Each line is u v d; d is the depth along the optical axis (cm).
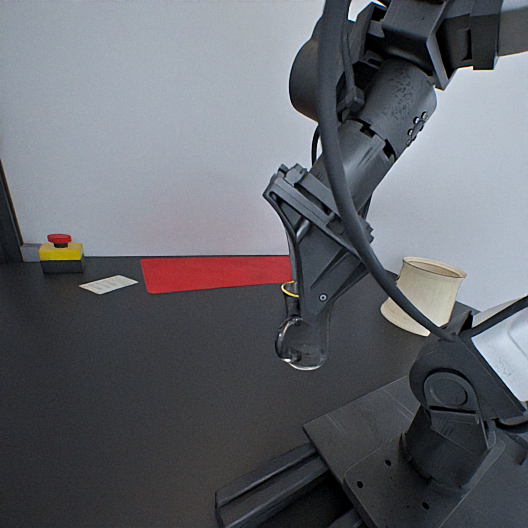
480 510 22.8
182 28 60.4
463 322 21.0
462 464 21.5
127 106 60.8
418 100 18.5
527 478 26.5
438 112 86.1
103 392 31.5
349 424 28.9
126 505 21.8
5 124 52.1
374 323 61.0
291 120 83.1
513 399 17.8
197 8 60.3
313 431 27.3
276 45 72.2
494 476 26.1
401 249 102.5
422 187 93.0
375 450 25.4
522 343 17.1
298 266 20.2
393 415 31.2
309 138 89.1
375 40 19.0
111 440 26.5
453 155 83.5
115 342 40.0
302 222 18.6
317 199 21.1
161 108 64.3
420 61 19.2
